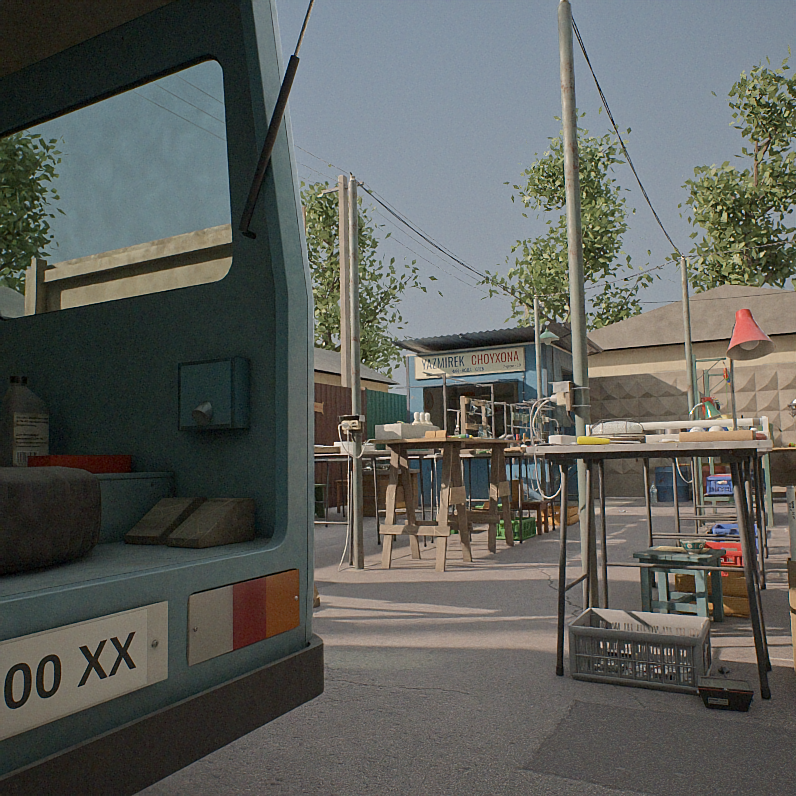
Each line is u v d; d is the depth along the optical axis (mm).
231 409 1475
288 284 1366
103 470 1585
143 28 1675
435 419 11632
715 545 4307
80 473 1163
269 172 1378
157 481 1563
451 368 10527
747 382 10558
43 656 866
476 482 10238
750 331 2120
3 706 819
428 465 10629
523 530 6077
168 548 1324
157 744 969
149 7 1660
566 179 2924
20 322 1909
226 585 1183
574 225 2891
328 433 9820
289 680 1232
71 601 916
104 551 1300
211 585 1141
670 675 2167
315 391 9628
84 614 932
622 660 2199
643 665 2171
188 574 1098
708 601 3032
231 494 1528
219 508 1392
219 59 1567
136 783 935
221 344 1570
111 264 3888
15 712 831
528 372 9984
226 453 1542
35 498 1037
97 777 883
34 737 862
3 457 1669
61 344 1830
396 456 4885
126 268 3896
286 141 1431
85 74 1773
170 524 1409
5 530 989
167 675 1037
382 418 11232
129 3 1675
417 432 4835
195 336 1609
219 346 1572
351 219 4819
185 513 1449
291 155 1443
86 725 927
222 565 1166
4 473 1019
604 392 11543
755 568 2345
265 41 1415
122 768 917
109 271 3954
